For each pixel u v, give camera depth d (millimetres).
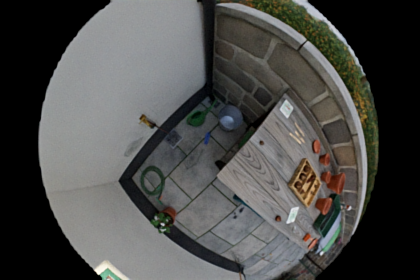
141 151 1104
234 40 493
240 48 537
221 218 1226
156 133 1124
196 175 1308
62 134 161
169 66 575
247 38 418
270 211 450
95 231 276
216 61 828
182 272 512
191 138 1367
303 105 476
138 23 183
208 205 1255
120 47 226
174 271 480
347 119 207
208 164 1324
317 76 274
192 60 677
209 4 223
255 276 939
